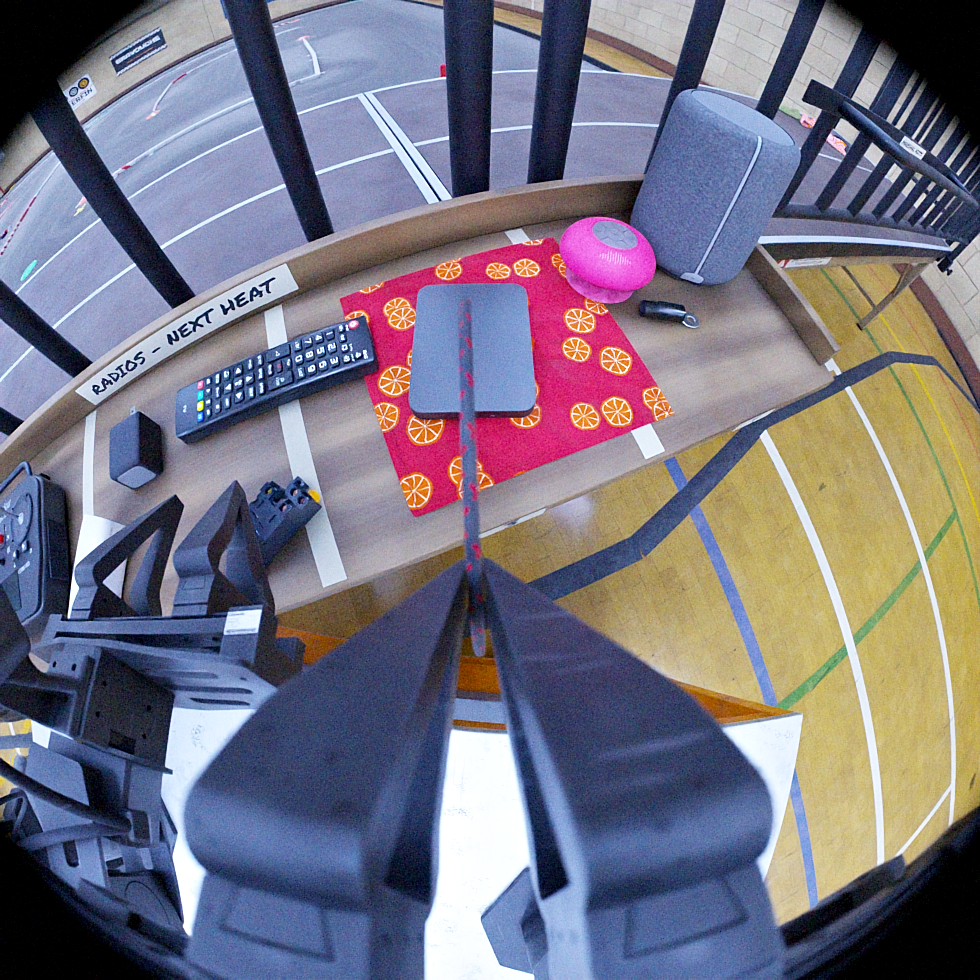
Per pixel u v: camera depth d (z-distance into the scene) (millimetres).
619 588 1200
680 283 345
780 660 1123
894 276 1848
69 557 253
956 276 1360
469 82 216
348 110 750
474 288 314
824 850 852
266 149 697
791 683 1096
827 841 866
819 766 987
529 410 284
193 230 600
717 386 310
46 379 501
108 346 516
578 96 788
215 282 547
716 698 483
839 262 806
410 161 641
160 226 619
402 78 2367
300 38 3538
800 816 925
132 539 156
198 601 121
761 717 352
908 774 907
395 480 281
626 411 299
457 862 291
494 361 293
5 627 50
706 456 1333
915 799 848
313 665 51
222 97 2641
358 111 744
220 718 324
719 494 1293
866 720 1024
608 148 681
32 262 1874
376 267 341
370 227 299
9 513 200
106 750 79
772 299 348
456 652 81
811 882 800
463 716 801
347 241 301
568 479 283
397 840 51
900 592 1178
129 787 78
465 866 290
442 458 285
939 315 1665
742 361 320
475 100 234
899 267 1848
